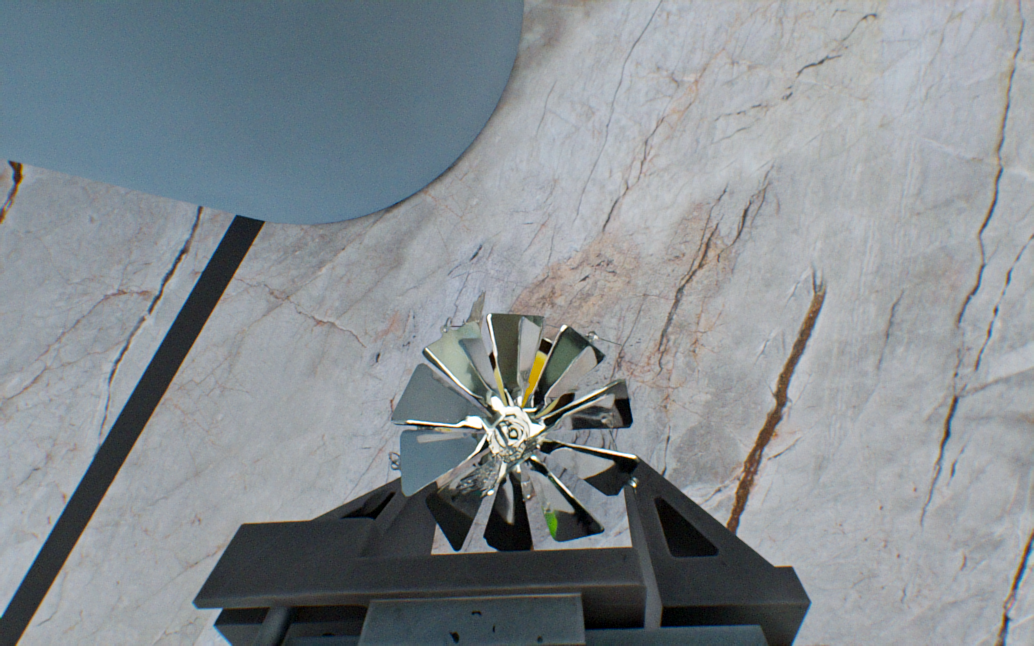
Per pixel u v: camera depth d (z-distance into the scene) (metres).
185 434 0.261
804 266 0.232
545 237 0.245
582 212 0.243
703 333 0.236
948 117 0.228
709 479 0.234
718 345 0.235
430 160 0.213
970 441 0.223
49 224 0.273
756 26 0.238
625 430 0.239
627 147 0.242
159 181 0.147
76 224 0.271
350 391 0.253
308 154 0.153
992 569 0.221
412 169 0.209
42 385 0.270
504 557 0.084
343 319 0.254
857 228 0.230
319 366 0.255
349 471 0.252
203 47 0.094
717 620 0.098
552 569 0.081
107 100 0.098
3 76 0.084
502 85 0.227
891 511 0.226
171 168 0.136
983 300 0.224
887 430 0.227
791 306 0.232
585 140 0.244
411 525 0.117
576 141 0.245
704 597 0.097
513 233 0.247
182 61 0.095
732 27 0.239
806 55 0.235
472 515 0.115
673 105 0.240
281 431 0.256
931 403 0.225
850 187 0.231
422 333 0.250
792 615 0.097
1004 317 0.223
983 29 0.227
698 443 0.235
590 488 0.239
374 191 0.210
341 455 0.252
